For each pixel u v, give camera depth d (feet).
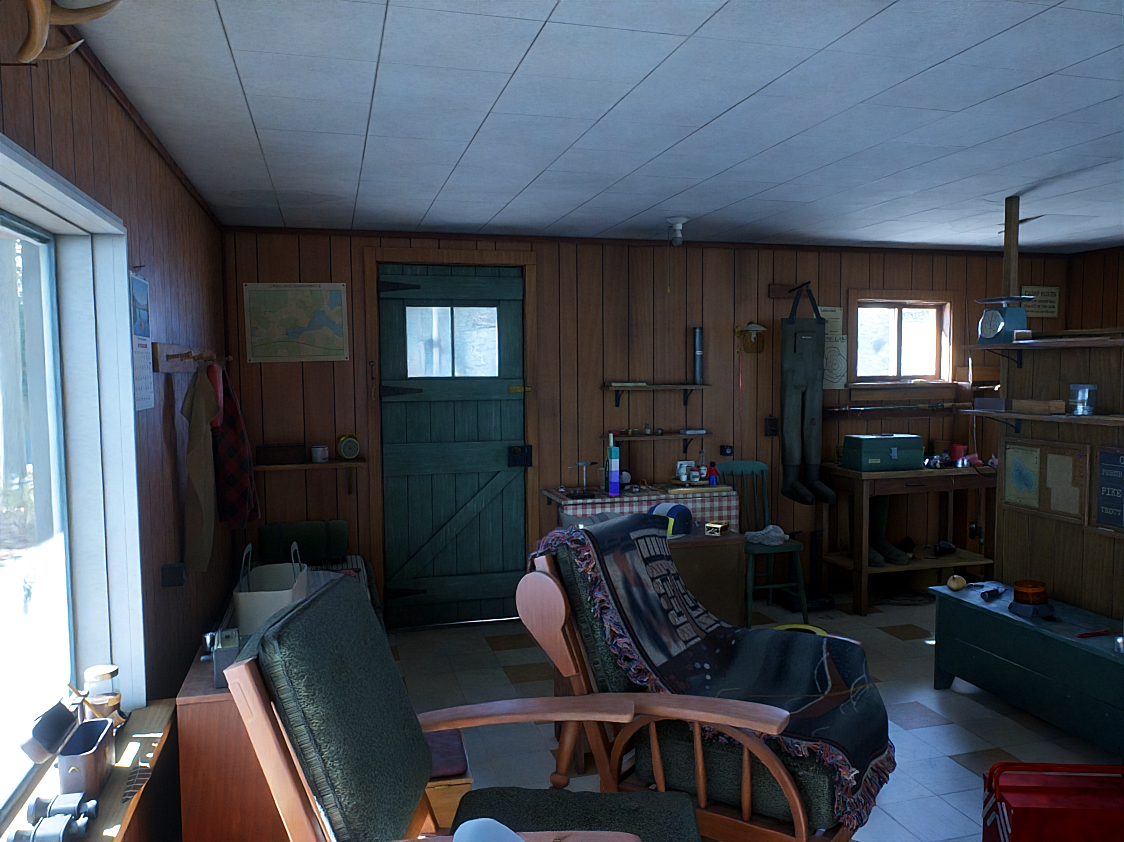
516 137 8.649
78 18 4.094
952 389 17.685
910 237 15.753
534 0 5.418
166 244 9.068
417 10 5.553
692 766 6.900
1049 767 7.810
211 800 6.947
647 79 6.929
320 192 11.277
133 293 7.260
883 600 16.459
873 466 15.534
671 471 16.196
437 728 6.462
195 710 6.868
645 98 7.425
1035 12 5.668
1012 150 9.358
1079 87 7.224
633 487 15.154
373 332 14.495
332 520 13.744
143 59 6.386
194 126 8.167
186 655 9.588
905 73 6.843
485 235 14.914
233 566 14.154
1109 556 10.571
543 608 7.409
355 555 14.297
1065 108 7.821
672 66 6.635
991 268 17.852
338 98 7.354
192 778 6.896
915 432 17.610
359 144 8.870
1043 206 12.739
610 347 15.707
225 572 13.211
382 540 14.815
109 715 6.468
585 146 9.032
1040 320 18.276
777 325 16.598
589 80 6.946
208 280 12.214
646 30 5.922
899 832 8.435
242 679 4.743
